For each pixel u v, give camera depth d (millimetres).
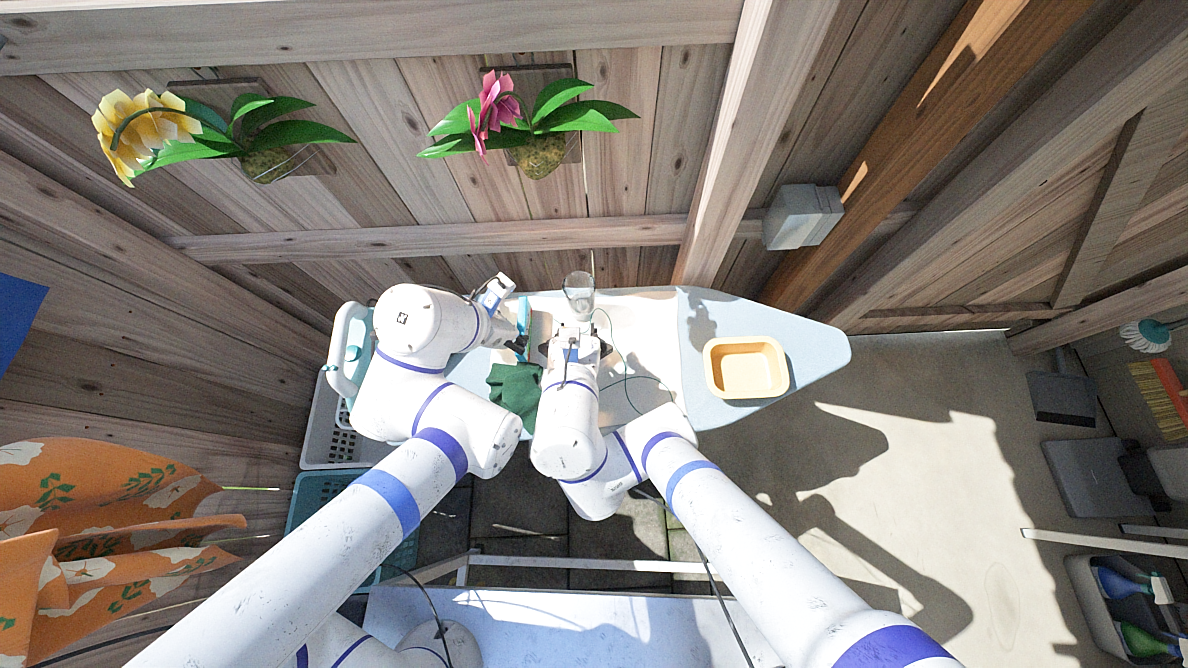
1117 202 1007
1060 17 510
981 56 553
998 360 1897
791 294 1197
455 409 581
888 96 749
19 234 812
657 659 869
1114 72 611
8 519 550
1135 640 1402
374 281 1277
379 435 597
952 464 1738
